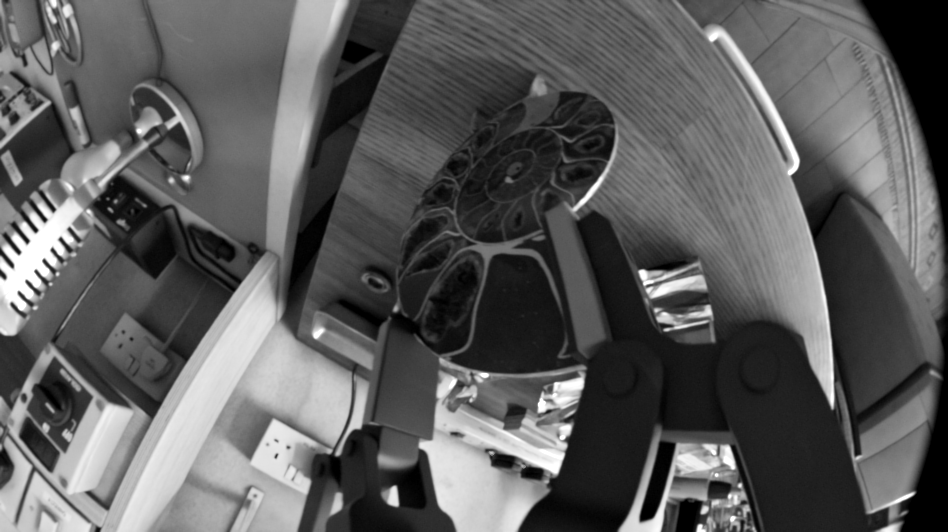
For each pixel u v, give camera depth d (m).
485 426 0.491
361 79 0.542
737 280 0.142
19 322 0.120
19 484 0.130
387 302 0.342
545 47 0.110
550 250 0.060
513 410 0.445
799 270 0.104
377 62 0.554
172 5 0.130
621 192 0.149
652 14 0.074
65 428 0.158
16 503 0.118
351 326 0.352
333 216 0.265
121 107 0.234
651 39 0.083
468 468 0.611
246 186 0.273
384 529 0.063
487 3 0.103
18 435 0.128
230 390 0.454
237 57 0.162
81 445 0.161
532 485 0.648
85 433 0.167
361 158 0.206
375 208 0.240
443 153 0.180
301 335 0.548
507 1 0.099
